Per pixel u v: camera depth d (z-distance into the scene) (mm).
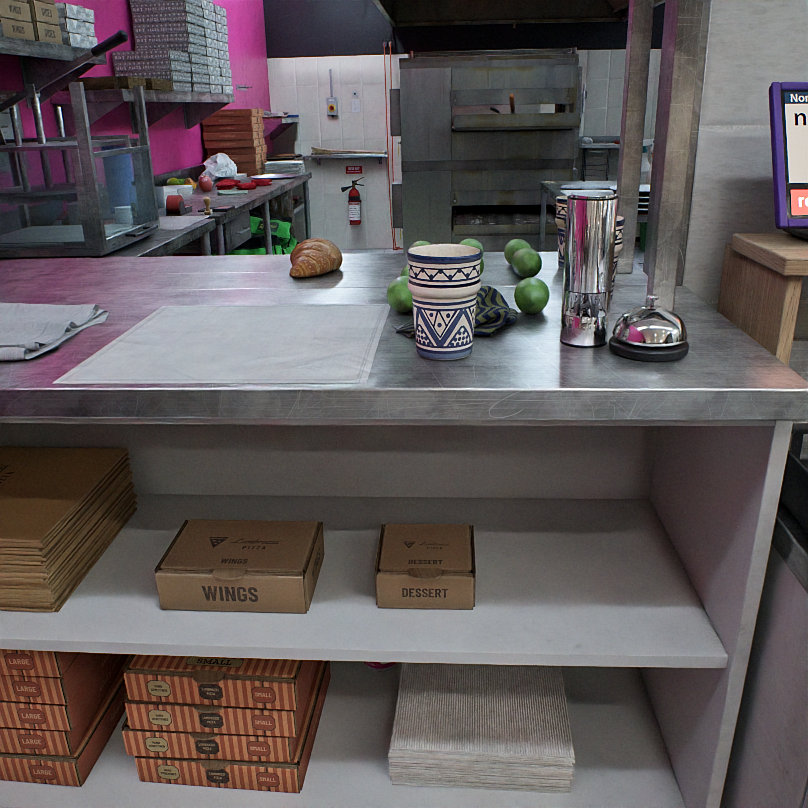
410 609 990
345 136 7306
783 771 822
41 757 1088
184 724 1053
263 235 4871
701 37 1013
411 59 5261
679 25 876
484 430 1226
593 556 1096
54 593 988
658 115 1155
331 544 1143
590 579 1043
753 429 823
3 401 781
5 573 977
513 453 1237
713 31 1013
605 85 6992
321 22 6955
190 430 1260
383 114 7211
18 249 2422
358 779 1102
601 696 1246
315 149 7263
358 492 1282
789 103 933
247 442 1261
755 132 1056
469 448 1239
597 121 7111
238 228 3740
